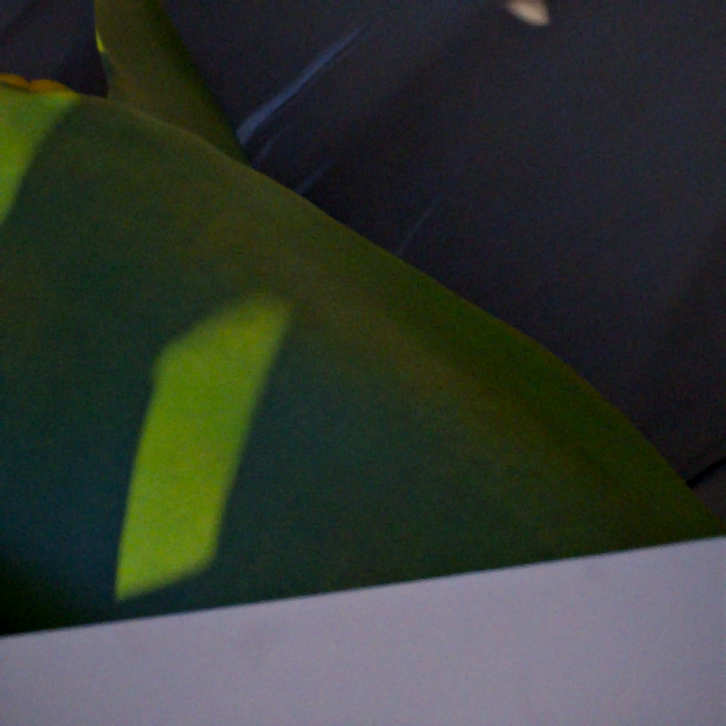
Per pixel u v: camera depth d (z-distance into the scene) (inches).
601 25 6.41
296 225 5.24
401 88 6.67
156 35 6.39
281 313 4.82
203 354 4.75
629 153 6.44
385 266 5.30
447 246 6.70
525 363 5.17
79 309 4.93
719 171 6.35
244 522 4.45
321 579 4.33
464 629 2.01
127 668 2.05
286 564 4.36
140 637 2.18
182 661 2.05
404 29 6.64
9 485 4.79
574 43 6.45
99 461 4.67
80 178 5.27
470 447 4.60
